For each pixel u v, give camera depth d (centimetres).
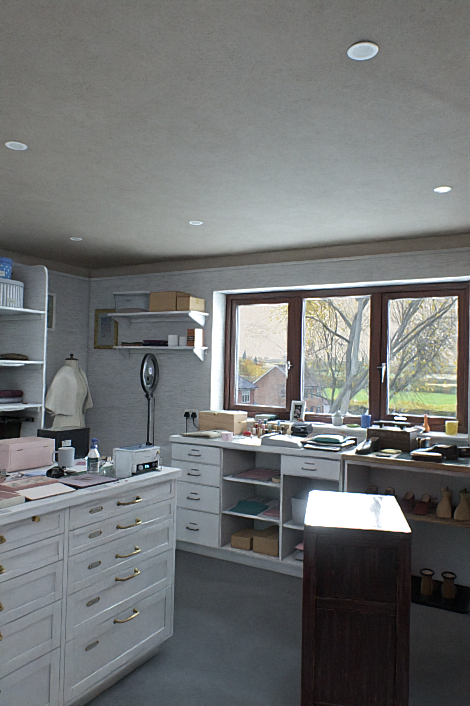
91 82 184.7
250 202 314.4
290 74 176.7
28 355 444.2
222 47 162.7
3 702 192.4
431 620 318.8
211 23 151.4
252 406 485.1
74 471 261.1
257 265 460.5
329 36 156.1
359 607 216.7
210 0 142.0
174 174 271.5
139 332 523.4
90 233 398.4
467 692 247.8
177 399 498.3
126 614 247.2
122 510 244.4
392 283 417.9
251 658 272.3
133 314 491.6
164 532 272.1
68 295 533.7
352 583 218.5
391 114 202.5
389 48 161.2
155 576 266.1
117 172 270.6
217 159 250.5
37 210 341.6
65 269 527.5
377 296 431.6
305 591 219.7
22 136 230.3
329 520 227.1
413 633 302.4
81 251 463.0
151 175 273.7
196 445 417.4
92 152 245.8
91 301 556.3
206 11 146.4
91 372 552.8
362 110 200.0
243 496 435.7
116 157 251.1
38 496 211.8
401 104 194.8
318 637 220.1
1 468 261.9
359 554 218.4
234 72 176.3
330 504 254.2
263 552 393.1
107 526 237.0
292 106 198.2
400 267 402.1
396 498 388.4
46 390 511.2
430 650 284.4
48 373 513.1
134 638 253.0
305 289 460.3
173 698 238.0
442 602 339.5
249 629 302.4
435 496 381.4
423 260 394.1
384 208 319.8
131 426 524.2
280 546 381.7
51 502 207.7
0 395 422.0
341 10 144.7
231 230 379.8
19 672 197.4
